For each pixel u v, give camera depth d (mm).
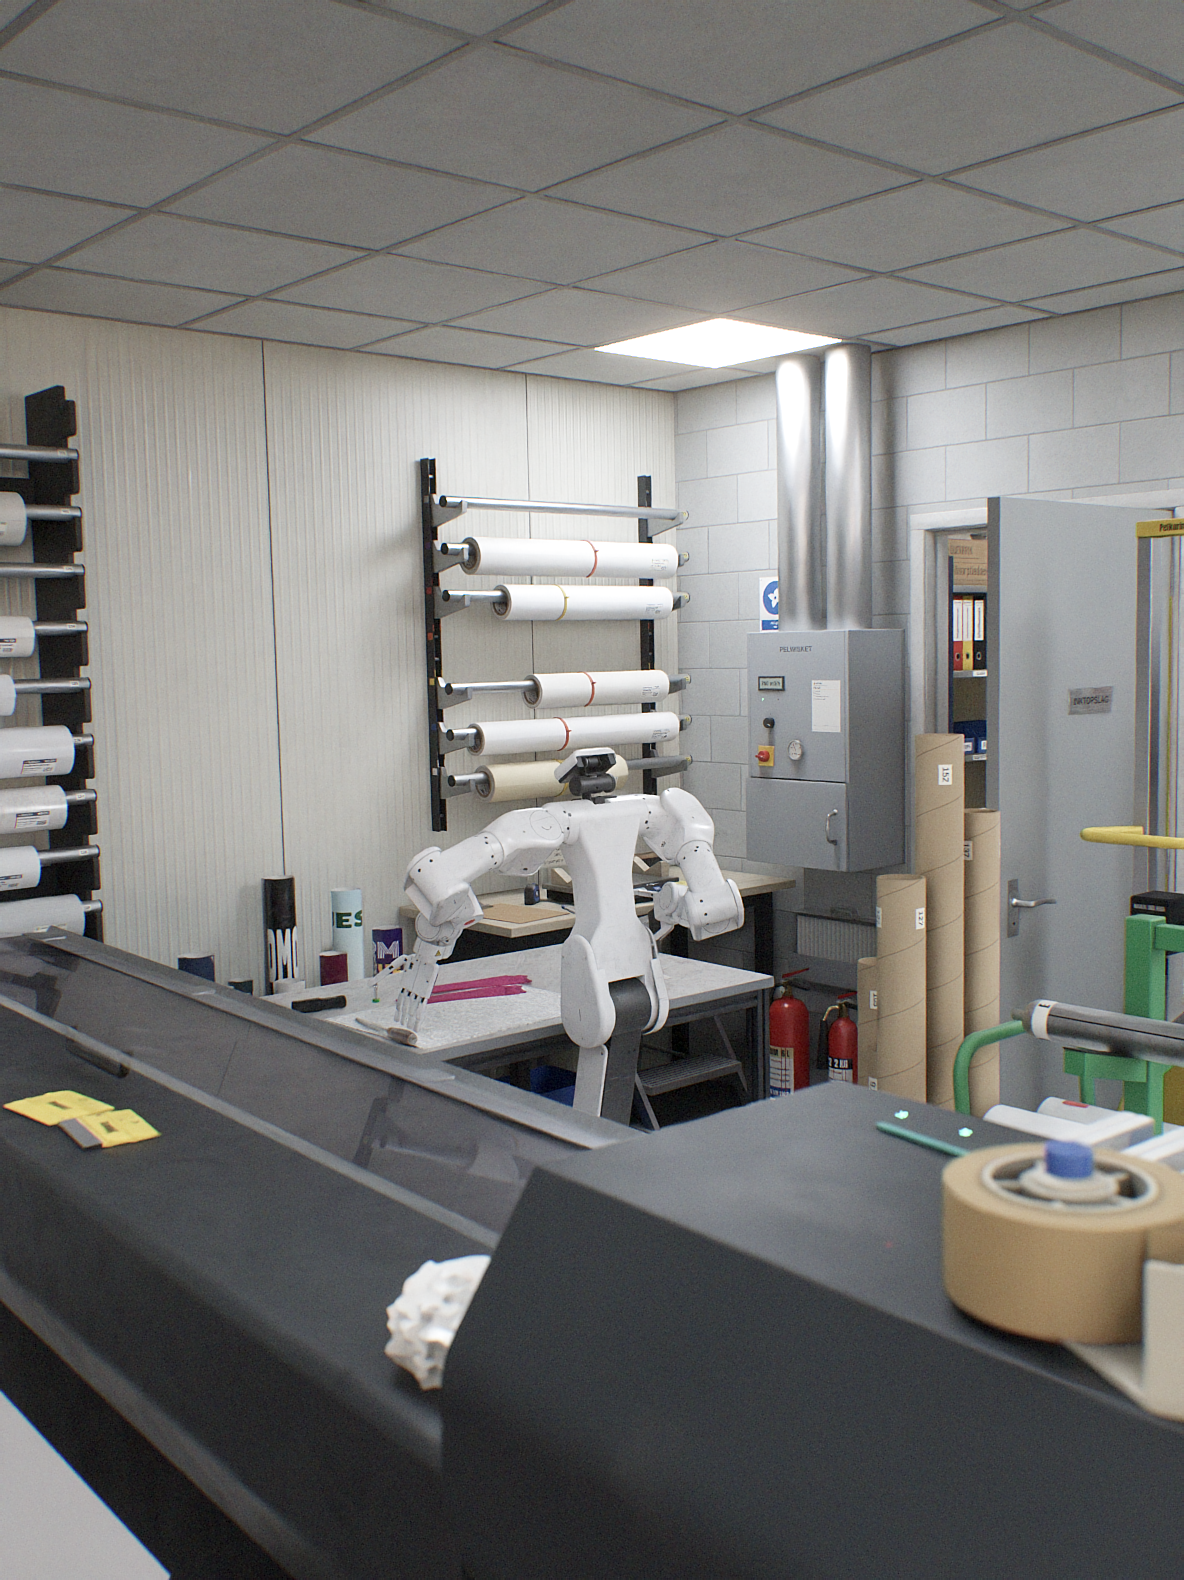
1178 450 4433
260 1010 2053
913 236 3727
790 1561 673
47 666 4322
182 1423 1207
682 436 5918
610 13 2382
